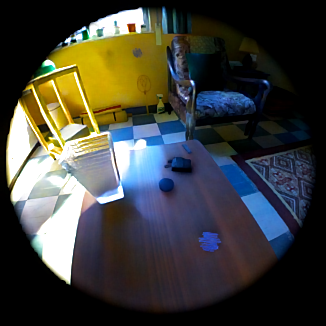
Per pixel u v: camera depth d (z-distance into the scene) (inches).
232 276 12.12
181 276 12.66
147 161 26.18
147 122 67.58
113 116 65.60
